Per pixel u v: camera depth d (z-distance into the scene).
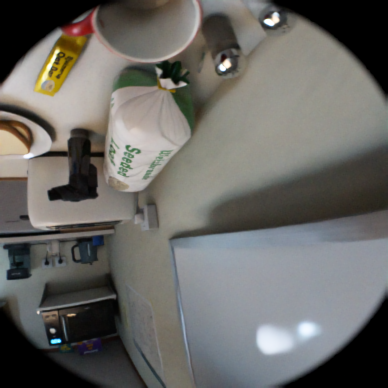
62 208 0.424
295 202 0.217
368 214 0.109
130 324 1.117
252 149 0.270
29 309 1.394
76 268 1.672
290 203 0.223
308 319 0.188
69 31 0.121
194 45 0.236
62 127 0.363
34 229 1.129
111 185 0.444
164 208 0.558
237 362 0.283
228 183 0.316
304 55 0.191
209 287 0.350
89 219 0.448
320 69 0.179
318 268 0.182
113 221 0.530
